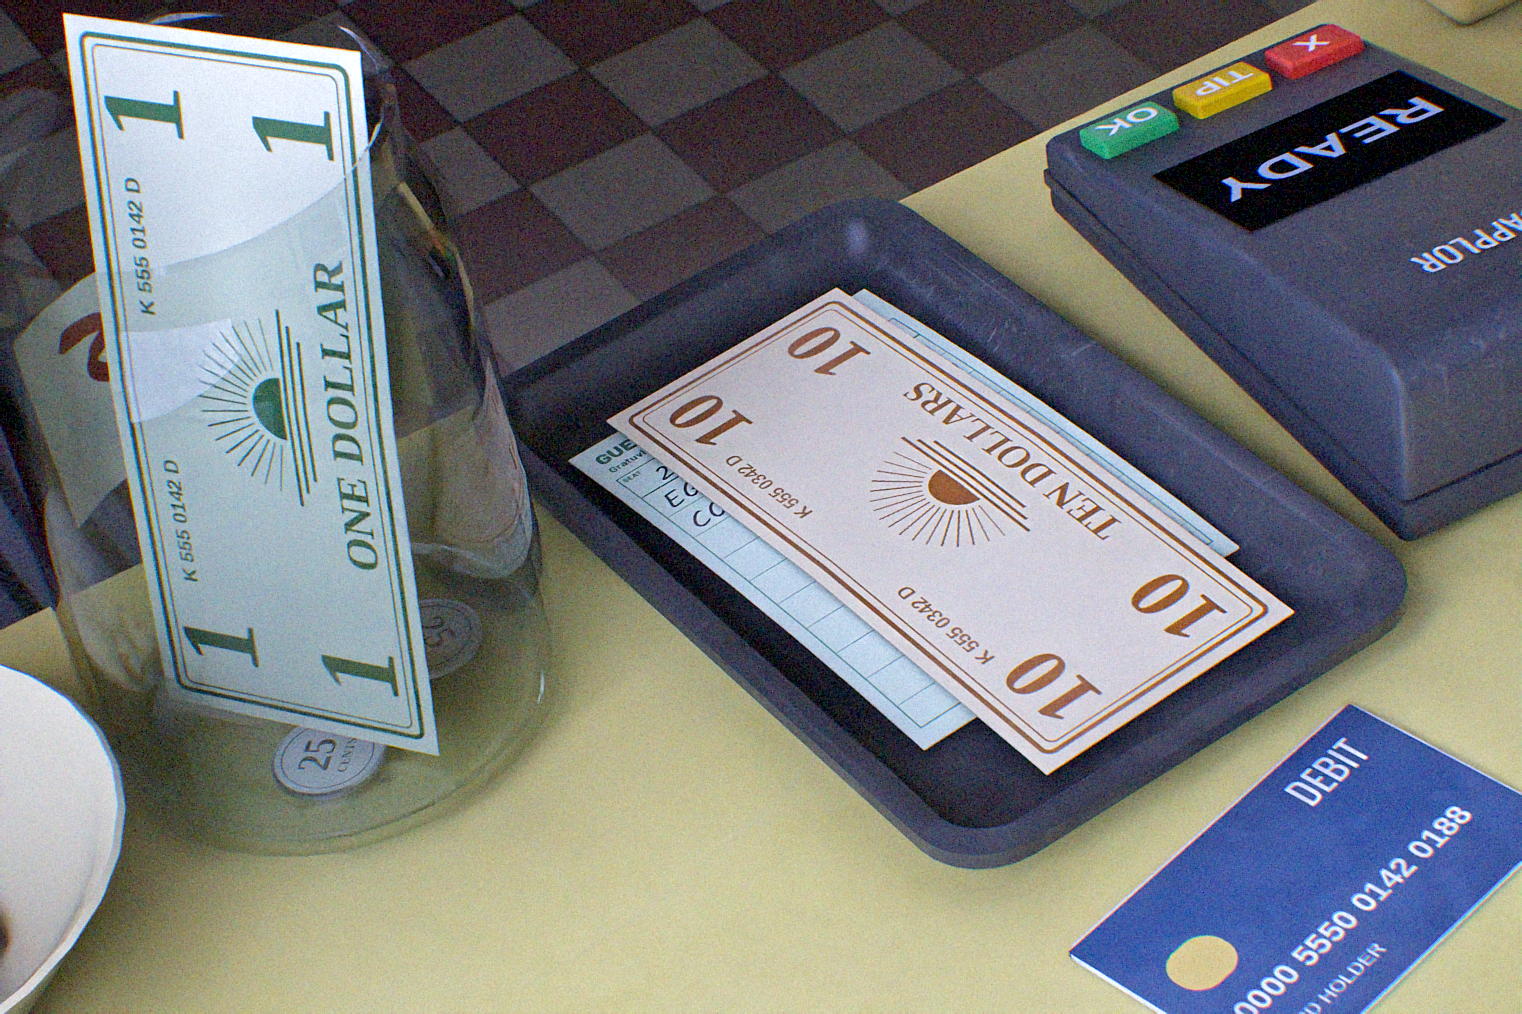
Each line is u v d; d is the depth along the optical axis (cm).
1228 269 79.8
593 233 248.6
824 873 73.3
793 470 81.6
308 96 69.9
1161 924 70.8
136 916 75.3
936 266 85.8
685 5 268.2
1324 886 70.9
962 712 75.5
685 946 72.4
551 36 267.8
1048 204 88.9
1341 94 84.7
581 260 246.5
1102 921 71.1
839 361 84.3
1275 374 79.8
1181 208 81.7
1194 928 70.6
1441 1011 68.3
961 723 75.3
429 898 74.5
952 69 256.8
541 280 245.5
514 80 264.2
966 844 71.4
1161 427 80.2
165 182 72.2
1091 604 77.1
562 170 254.7
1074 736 74.4
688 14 267.2
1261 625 76.1
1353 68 85.9
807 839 74.1
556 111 260.4
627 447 83.5
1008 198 89.4
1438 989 68.7
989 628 76.9
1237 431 81.6
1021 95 253.2
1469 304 75.6
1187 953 70.2
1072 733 74.5
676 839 74.7
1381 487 77.2
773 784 75.4
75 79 72.1
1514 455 77.3
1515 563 77.0
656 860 74.3
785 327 85.7
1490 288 76.0
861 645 77.2
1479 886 70.3
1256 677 73.6
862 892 72.8
